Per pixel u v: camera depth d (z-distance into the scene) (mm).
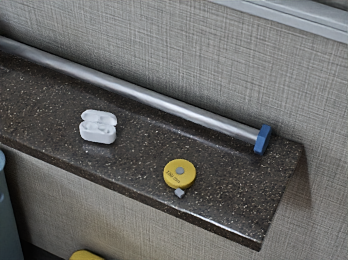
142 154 1075
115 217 1583
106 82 1138
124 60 1156
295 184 1179
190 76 1106
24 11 1188
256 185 1036
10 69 1202
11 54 1227
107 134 1064
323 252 1287
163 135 1101
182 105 1099
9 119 1123
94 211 1611
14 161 1620
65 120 1122
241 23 973
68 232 1766
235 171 1053
